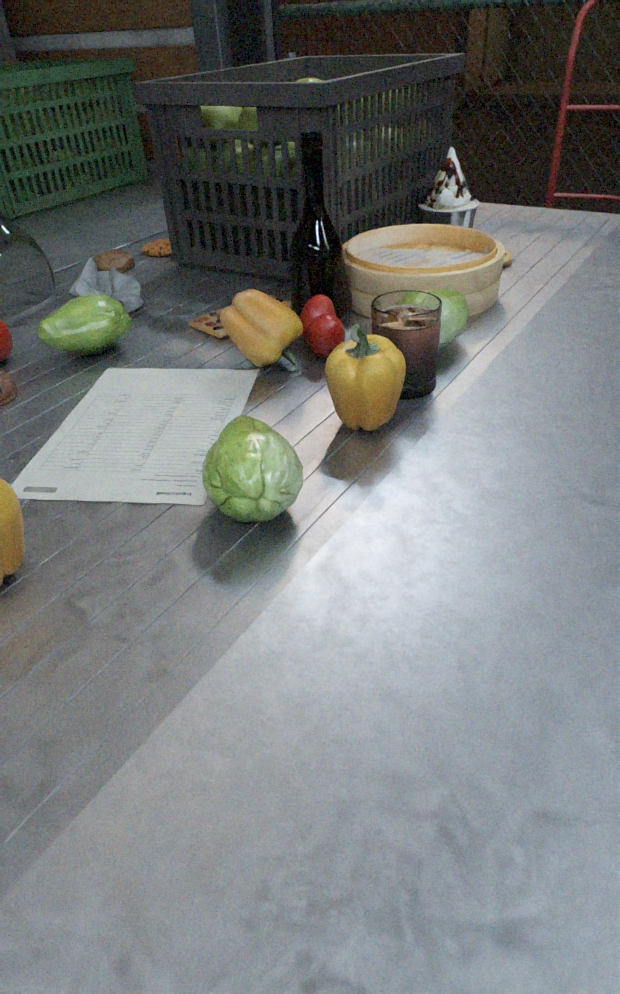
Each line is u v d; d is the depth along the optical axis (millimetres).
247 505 578
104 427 780
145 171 1900
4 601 556
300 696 477
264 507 581
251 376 868
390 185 1200
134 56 1852
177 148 1938
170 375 883
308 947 361
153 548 601
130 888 376
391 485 665
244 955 356
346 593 553
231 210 1153
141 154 1864
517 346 913
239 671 489
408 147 1212
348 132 1035
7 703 472
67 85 1626
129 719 457
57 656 505
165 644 509
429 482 673
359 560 583
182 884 380
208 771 430
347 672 495
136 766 429
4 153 1559
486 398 804
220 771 431
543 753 458
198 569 574
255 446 588
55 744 444
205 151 1095
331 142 994
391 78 1073
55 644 513
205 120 1113
